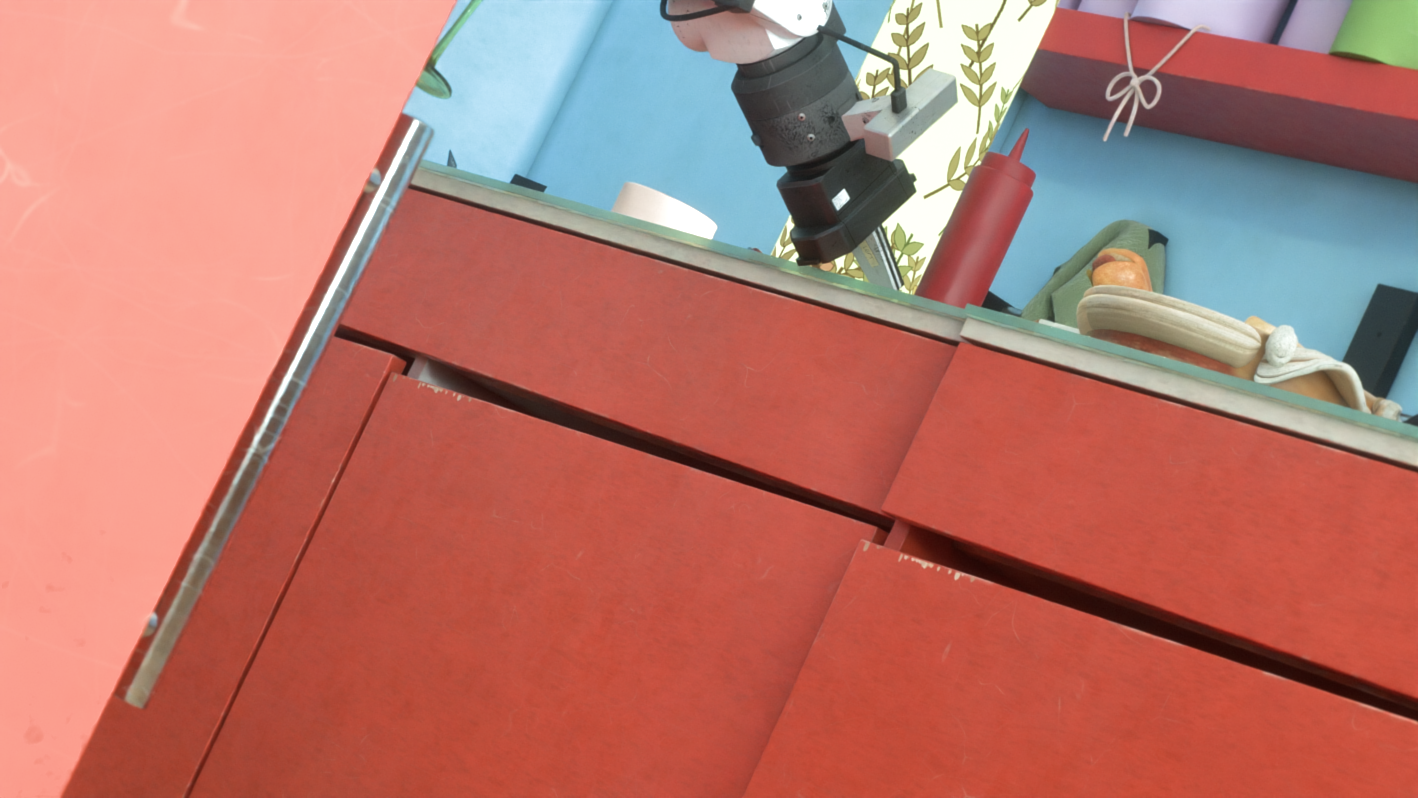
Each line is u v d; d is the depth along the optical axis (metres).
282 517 3.200
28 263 0.832
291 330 0.873
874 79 3.617
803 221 2.809
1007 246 3.015
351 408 3.196
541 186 5.742
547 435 2.989
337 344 3.251
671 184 5.788
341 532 3.130
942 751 2.510
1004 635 2.514
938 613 2.567
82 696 0.858
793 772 2.602
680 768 2.715
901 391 2.718
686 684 2.748
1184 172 5.372
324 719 3.039
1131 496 2.486
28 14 0.822
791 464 2.769
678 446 2.895
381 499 3.110
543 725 2.843
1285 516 2.385
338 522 3.139
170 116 0.846
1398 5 4.833
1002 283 5.543
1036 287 5.488
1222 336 2.957
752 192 5.640
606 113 5.986
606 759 2.776
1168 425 2.489
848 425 2.742
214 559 0.937
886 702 2.566
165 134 0.846
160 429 0.858
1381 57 4.822
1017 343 2.621
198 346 0.859
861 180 2.806
